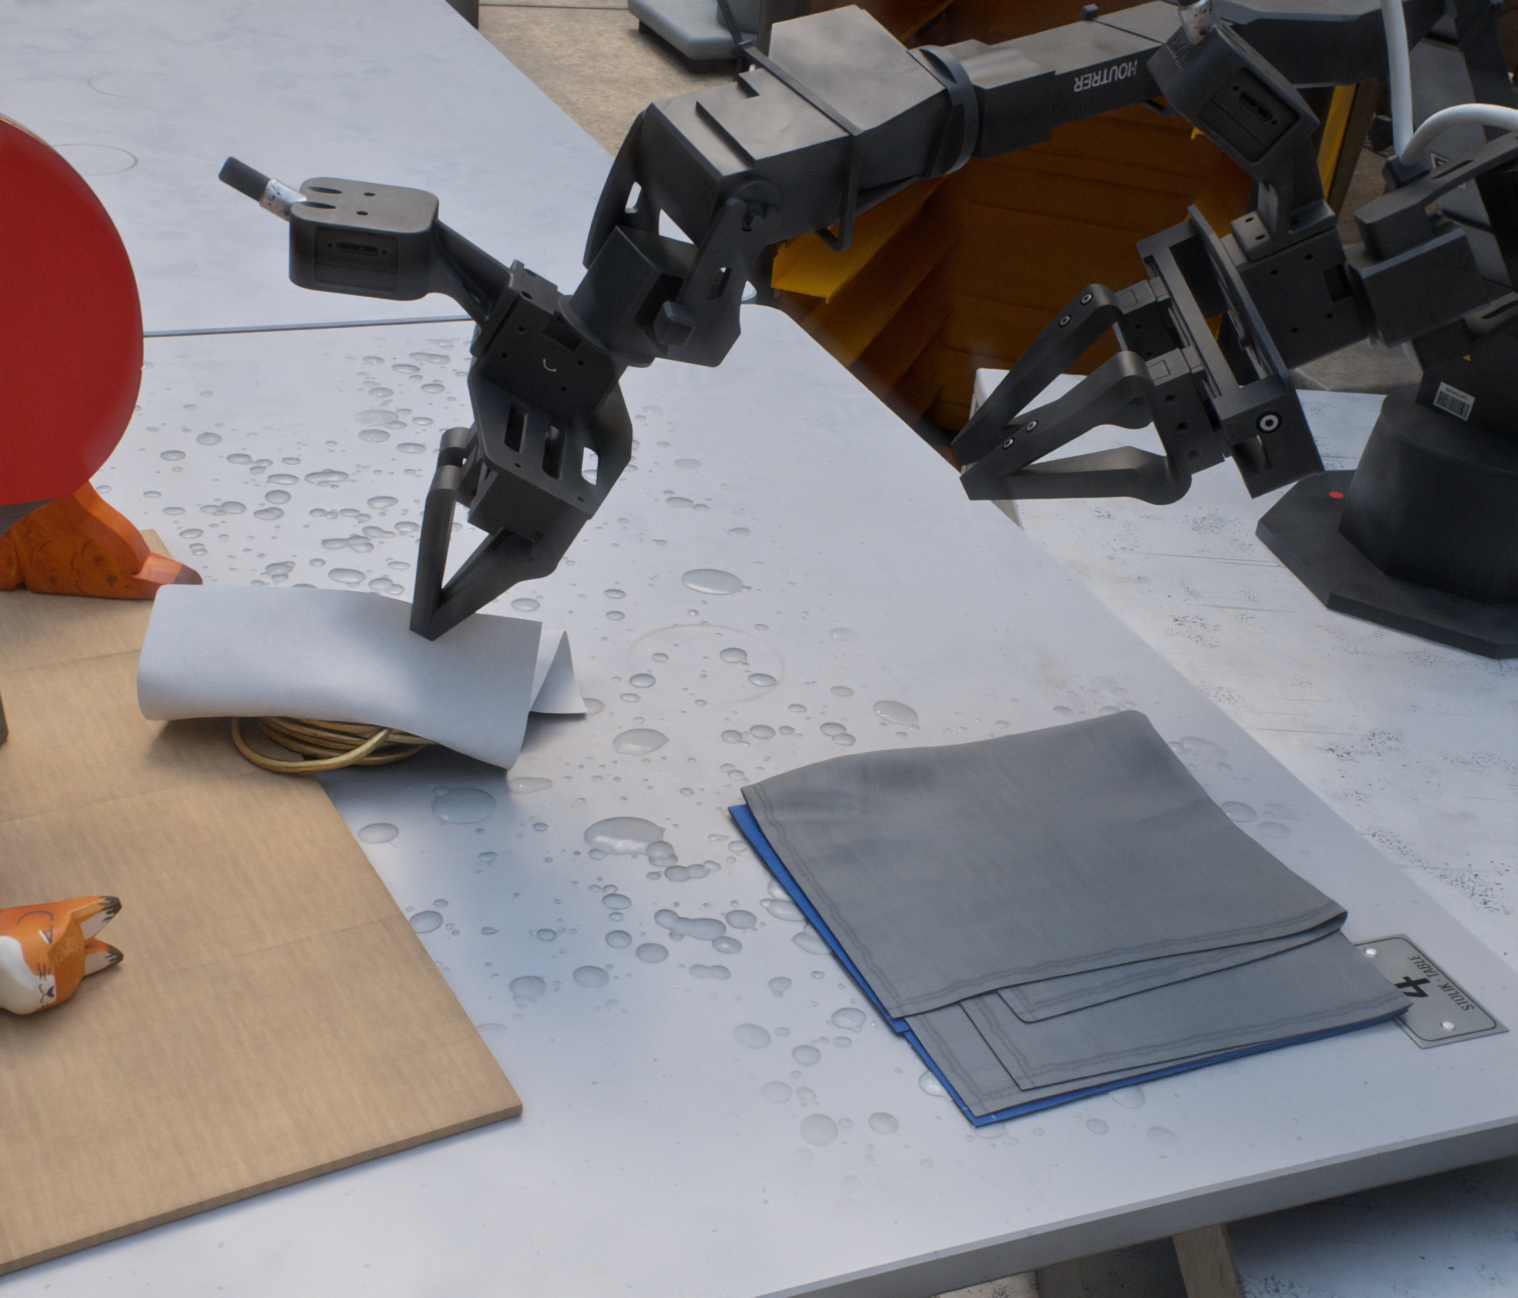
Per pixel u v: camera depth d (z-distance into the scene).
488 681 0.826
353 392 1.141
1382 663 1.069
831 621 0.965
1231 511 1.212
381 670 0.817
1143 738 0.863
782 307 2.093
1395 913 0.805
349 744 0.819
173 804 0.789
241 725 0.839
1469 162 0.732
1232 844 0.818
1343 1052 0.731
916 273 2.250
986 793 0.834
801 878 0.781
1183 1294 1.291
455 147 1.529
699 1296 0.611
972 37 2.319
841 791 0.817
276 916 0.737
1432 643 1.092
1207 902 0.785
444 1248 0.618
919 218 2.410
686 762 0.852
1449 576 1.118
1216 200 1.895
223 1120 0.649
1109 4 2.259
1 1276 0.599
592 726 0.869
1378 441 1.139
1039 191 2.365
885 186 0.779
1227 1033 0.726
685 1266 0.620
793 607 0.974
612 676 0.906
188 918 0.732
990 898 0.774
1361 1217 0.727
